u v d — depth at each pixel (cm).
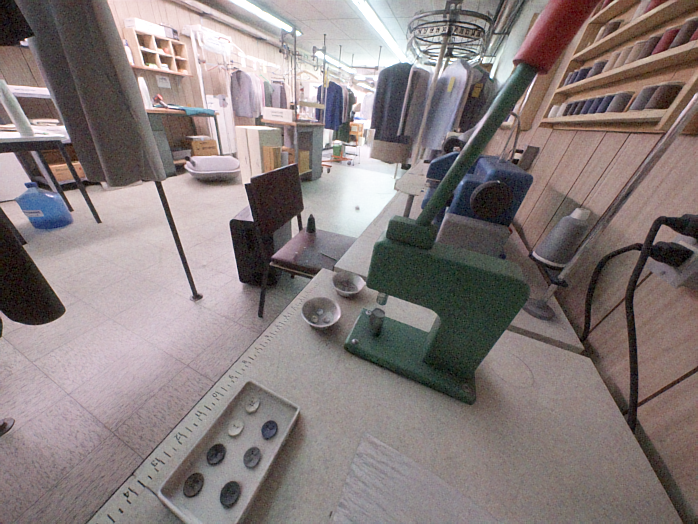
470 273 24.1
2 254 55.6
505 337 40.9
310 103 332.7
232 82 446.1
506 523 21.4
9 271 57.4
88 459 77.0
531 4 228.6
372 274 29.3
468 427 28.1
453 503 22.2
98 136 76.6
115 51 62.0
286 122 322.0
